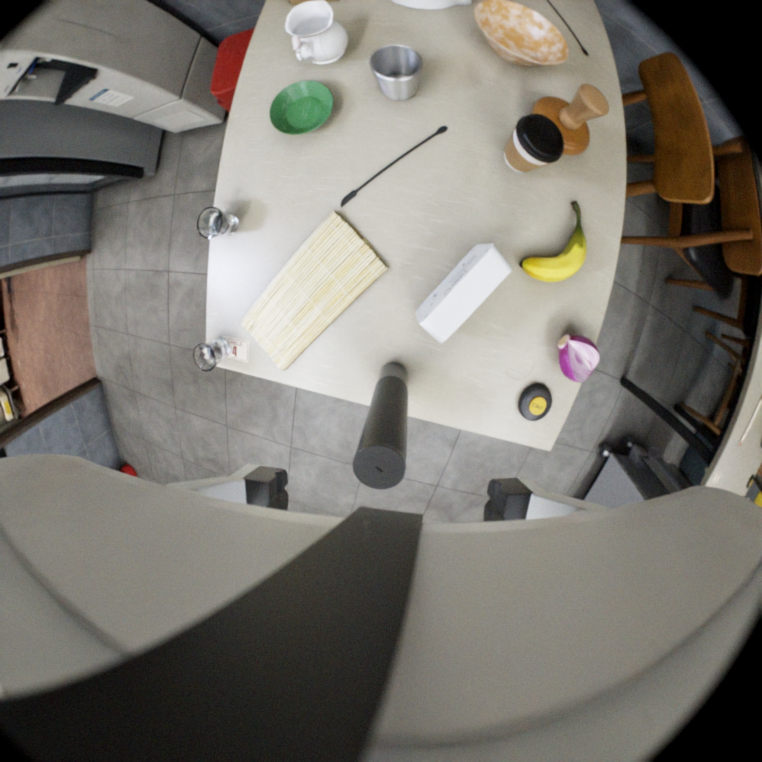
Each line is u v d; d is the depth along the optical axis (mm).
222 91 535
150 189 1129
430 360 446
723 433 311
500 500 77
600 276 317
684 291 664
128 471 2035
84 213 1186
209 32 501
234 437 1605
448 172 328
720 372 658
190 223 1170
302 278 434
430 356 444
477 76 241
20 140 300
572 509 56
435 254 383
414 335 437
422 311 381
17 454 1044
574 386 396
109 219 1244
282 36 259
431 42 227
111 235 1283
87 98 395
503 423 455
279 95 303
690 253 360
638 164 537
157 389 1627
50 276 1550
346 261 410
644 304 796
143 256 1293
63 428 1447
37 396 2344
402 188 355
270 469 97
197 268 1255
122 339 1555
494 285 308
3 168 299
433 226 367
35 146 383
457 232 362
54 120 389
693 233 320
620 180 235
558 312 362
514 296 375
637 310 821
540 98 207
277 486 95
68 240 1150
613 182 243
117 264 1351
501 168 304
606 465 1031
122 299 1437
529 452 1224
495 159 300
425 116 298
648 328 824
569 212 297
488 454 1281
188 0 266
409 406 485
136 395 1708
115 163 812
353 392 499
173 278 1305
